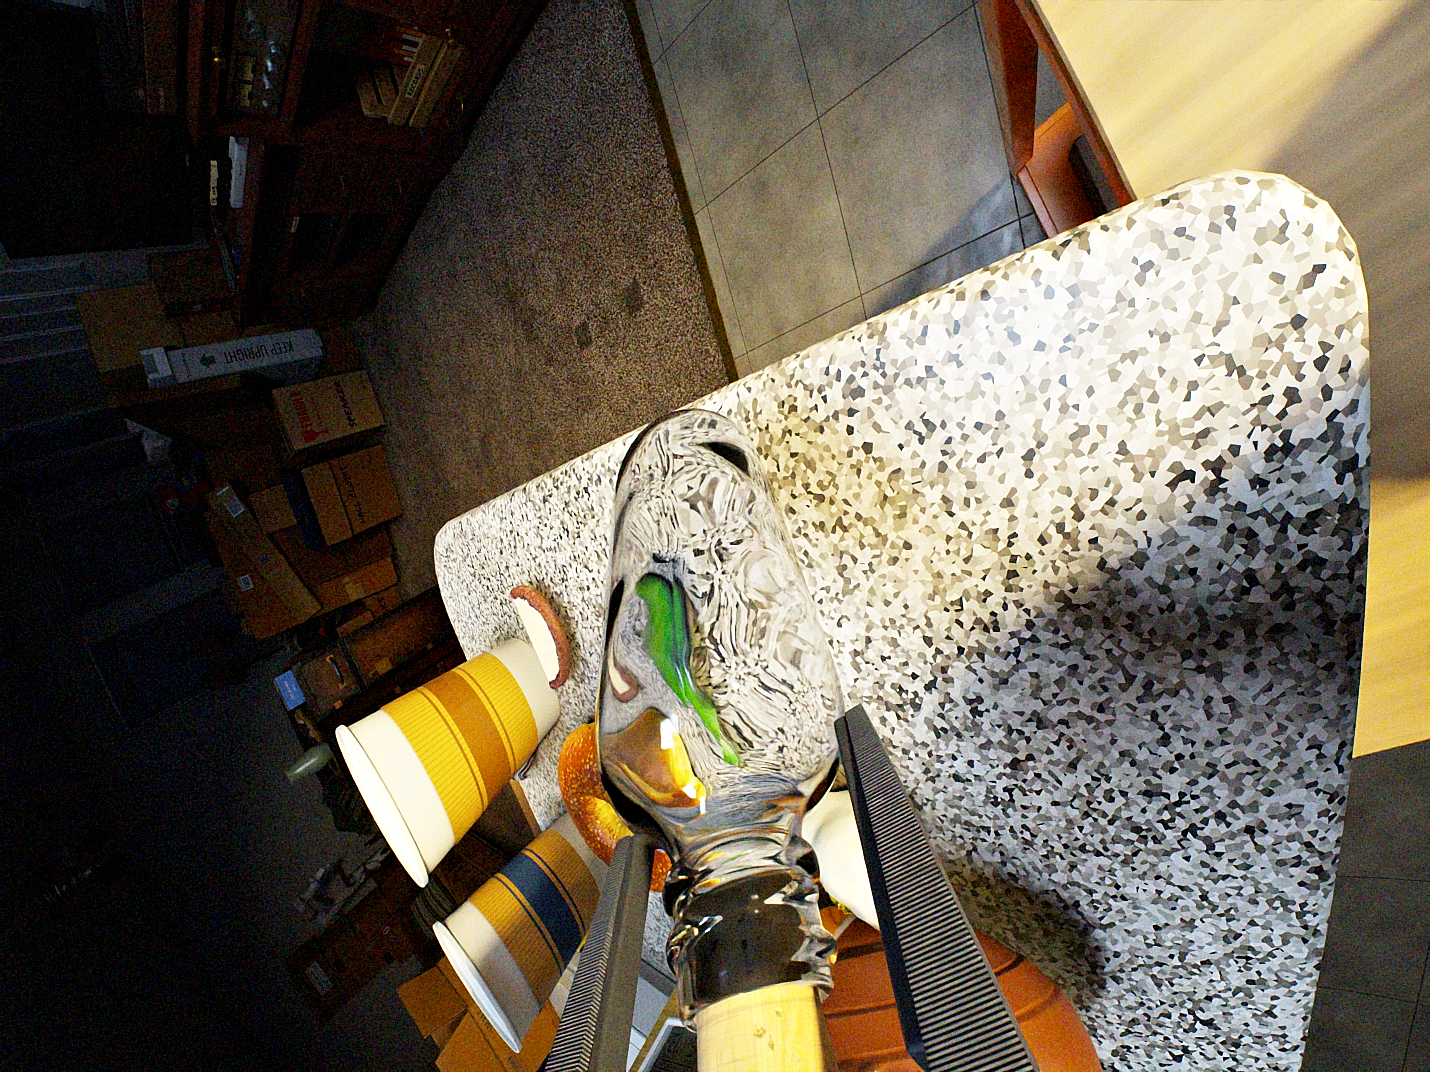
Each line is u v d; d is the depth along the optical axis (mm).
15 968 1596
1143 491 105
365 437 2801
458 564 340
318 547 2523
